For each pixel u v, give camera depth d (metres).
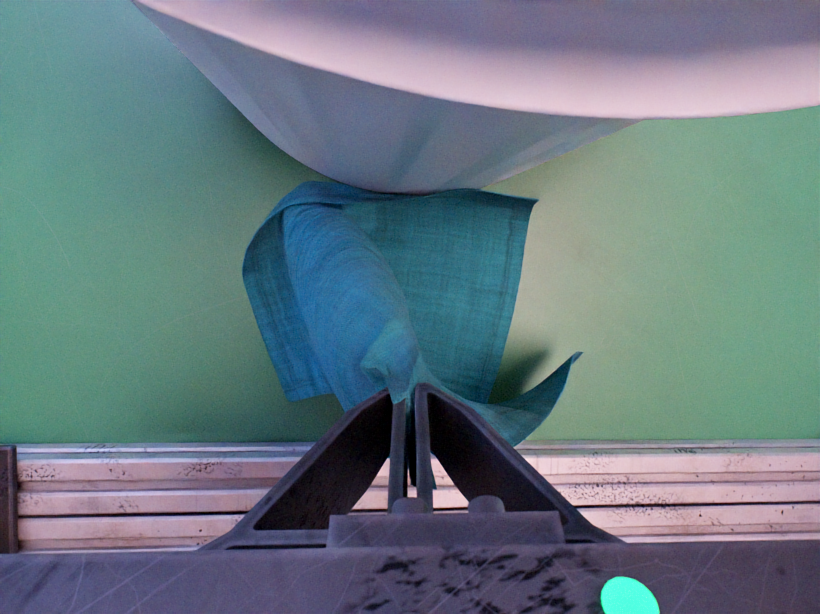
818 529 0.349
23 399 0.323
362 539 0.055
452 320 0.342
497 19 0.069
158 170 0.324
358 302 0.156
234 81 0.165
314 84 0.124
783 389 0.368
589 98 0.072
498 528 0.055
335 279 0.183
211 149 0.326
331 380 0.171
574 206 0.348
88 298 0.324
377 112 0.134
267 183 0.330
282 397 0.337
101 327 0.325
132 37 0.318
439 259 0.341
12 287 0.319
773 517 0.339
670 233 0.355
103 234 0.323
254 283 0.329
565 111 0.073
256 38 0.068
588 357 0.354
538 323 0.350
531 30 0.070
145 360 0.329
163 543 0.310
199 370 0.332
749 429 0.368
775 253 0.363
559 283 0.350
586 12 0.068
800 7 0.070
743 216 0.359
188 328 0.330
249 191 0.329
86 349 0.325
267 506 0.090
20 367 0.322
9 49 0.313
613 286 0.354
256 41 0.068
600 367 0.356
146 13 0.152
